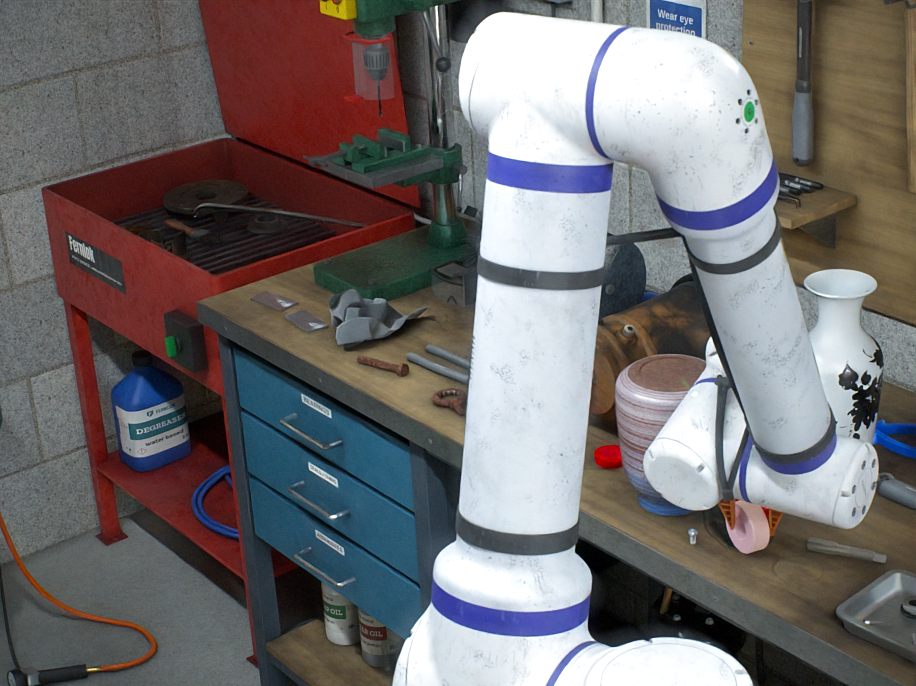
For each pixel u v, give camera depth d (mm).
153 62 3882
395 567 2897
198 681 3560
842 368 2261
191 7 3903
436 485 2741
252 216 3848
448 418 2637
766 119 2691
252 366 3093
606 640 3348
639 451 2281
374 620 3256
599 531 2342
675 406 2232
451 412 2655
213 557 4009
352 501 2947
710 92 1438
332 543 3052
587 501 2383
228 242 3712
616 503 2374
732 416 1924
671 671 1589
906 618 2076
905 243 2543
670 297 2564
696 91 1438
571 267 1555
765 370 1698
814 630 2071
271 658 3410
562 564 1639
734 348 1689
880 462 2440
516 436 1589
